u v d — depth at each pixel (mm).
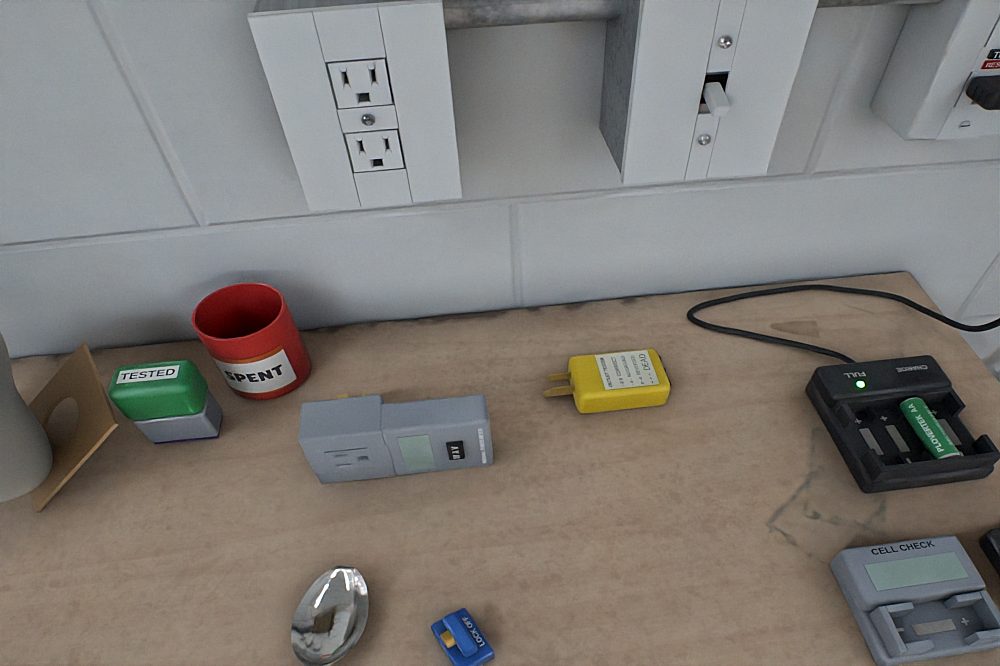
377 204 387
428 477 453
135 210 448
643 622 383
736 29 328
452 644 360
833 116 454
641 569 405
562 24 383
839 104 446
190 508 440
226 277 504
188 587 403
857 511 427
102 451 473
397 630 383
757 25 327
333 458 426
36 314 510
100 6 345
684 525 424
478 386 506
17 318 511
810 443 464
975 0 351
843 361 506
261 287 484
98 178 425
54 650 378
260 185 445
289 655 375
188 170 429
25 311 506
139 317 526
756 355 521
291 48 310
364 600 385
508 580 402
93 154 412
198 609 394
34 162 410
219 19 358
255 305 501
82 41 358
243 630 385
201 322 472
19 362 534
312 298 532
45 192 428
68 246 464
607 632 380
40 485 444
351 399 427
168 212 452
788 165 483
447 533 424
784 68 348
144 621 389
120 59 368
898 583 370
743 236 534
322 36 308
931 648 357
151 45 364
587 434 474
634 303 564
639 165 386
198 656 375
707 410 486
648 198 492
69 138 401
